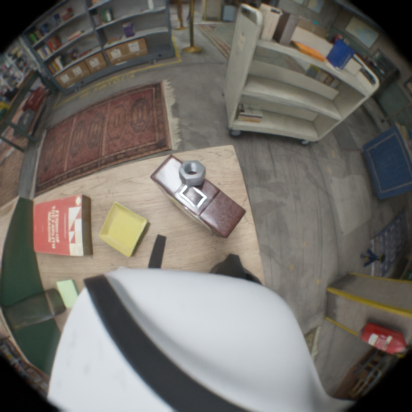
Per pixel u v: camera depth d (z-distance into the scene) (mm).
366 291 639
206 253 301
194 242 304
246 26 383
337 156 1305
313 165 1257
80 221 263
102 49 971
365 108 1672
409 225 1238
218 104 1330
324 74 597
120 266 288
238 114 1011
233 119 975
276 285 1057
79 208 268
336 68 391
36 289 222
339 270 1082
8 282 127
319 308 1011
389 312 284
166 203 315
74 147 1205
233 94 859
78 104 1328
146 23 934
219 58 1524
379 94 1613
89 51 924
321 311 1004
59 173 1150
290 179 1216
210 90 1368
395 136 662
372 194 1259
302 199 1190
